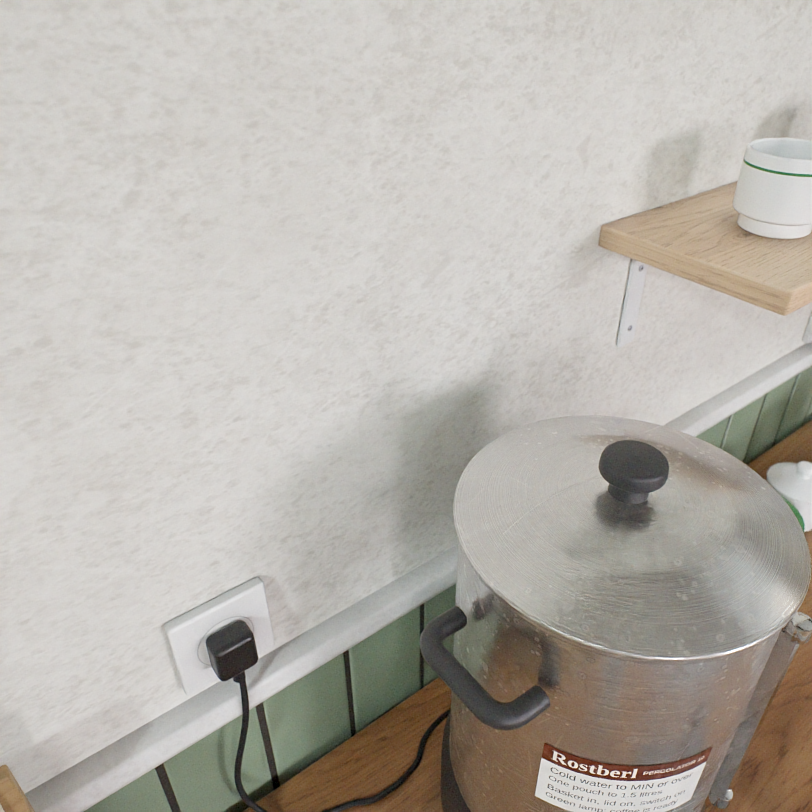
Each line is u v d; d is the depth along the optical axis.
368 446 0.605
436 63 0.476
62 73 0.348
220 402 0.492
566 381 0.750
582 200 0.633
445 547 0.750
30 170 0.358
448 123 0.504
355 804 0.704
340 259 0.500
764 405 1.122
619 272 0.719
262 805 0.710
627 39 0.577
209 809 0.691
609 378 0.801
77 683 0.526
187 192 0.412
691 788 0.505
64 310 0.399
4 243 0.366
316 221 0.474
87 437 0.443
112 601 0.512
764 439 1.192
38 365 0.404
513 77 0.522
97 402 0.436
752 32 0.675
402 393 0.602
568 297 0.685
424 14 0.454
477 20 0.481
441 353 0.609
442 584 0.728
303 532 0.604
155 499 0.495
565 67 0.549
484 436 0.703
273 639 0.626
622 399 0.842
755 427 1.143
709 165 0.732
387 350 0.568
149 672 0.567
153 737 0.581
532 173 0.579
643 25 0.581
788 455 1.175
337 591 0.670
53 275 0.387
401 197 0.508
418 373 0.603
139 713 0.581
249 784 0.714
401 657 0.784
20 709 0.505
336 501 0.612
